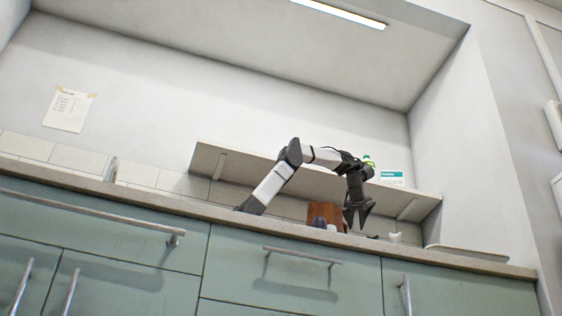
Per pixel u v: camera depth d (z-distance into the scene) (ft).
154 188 6.204
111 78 7.075
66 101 6.535
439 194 7.172
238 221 4.073
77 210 3.485
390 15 7.481
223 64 8.101
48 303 3.178
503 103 6.503
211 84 7.725
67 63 6.945
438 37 7.771
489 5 8.269
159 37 7.773
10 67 6.529
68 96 6.598
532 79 7.209
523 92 6.875
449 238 6.611
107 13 7.428
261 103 7.857
